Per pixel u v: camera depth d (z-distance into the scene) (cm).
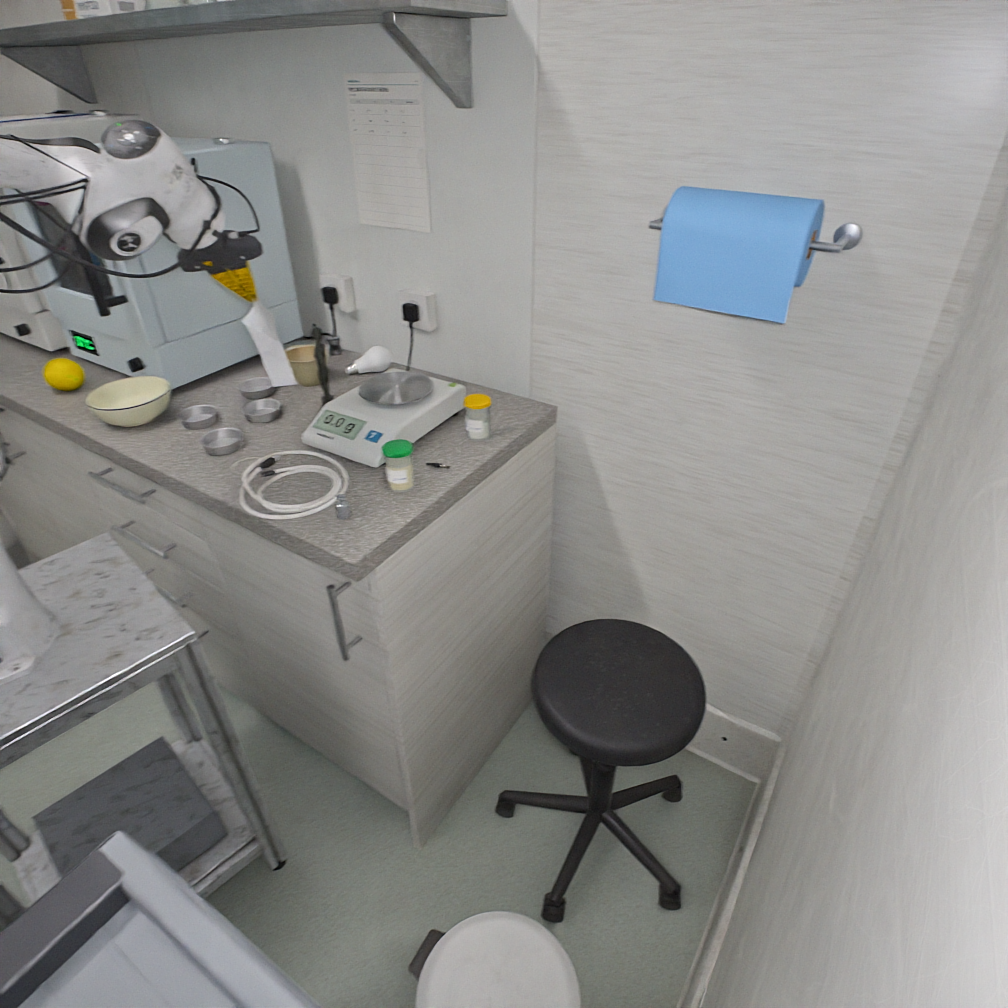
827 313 103.6
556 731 113.6
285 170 152.1
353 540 98.3
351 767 146.5
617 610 163.6
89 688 92.9
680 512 138.5
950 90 81.9
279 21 111.2
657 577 150.9
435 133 126.0
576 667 122.5
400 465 107.2
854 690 67.1
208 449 118.9
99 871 53.7
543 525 150.3
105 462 138.5
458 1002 92.4
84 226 80.3
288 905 138.7
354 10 94.8
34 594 109.6
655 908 138.1
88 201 79.7
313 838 151.1
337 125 137.6
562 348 134.5
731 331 113.6
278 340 121.7
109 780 136.1
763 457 121.9
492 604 139.8
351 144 137.6
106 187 79.1
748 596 139.4
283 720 156.2
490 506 124.7
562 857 147.4
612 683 119.3
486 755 166.4
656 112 102.7
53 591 110.2
